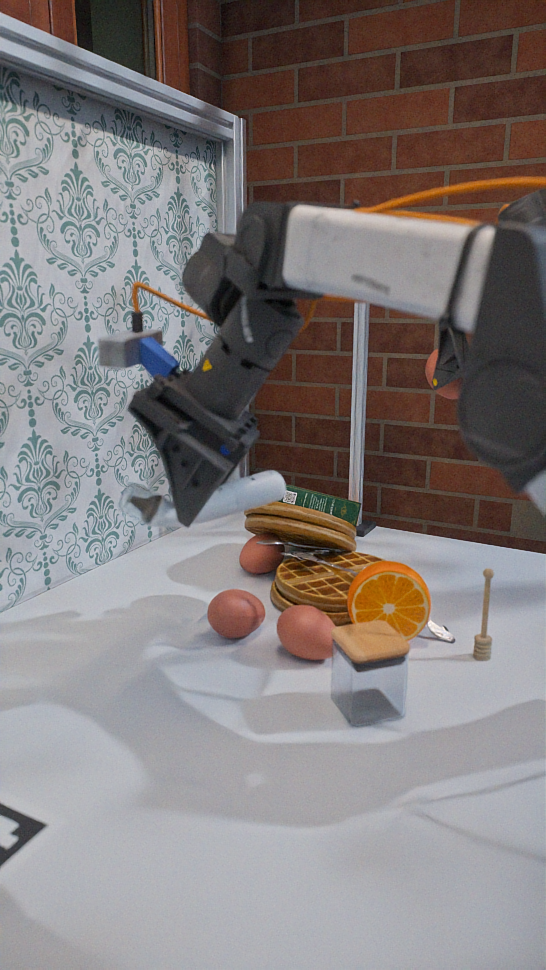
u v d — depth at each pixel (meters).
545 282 0.332
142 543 1.144
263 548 1.000
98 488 1.033
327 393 1.593
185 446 0.583
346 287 0.460
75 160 0.911
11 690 0.719
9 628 0.855
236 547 1.136
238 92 1.516
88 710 0.684
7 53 0.757
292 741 0.637
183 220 1.129
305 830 0.530
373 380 1.535
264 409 1.678
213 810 0.551
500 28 1.263
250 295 0.521
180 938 0.440
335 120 1.436
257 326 0.549
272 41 1.456
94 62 0.868
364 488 1.608
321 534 0.964
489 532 1.499
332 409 1.597
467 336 1.421
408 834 0.526
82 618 0.882
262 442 1.703
